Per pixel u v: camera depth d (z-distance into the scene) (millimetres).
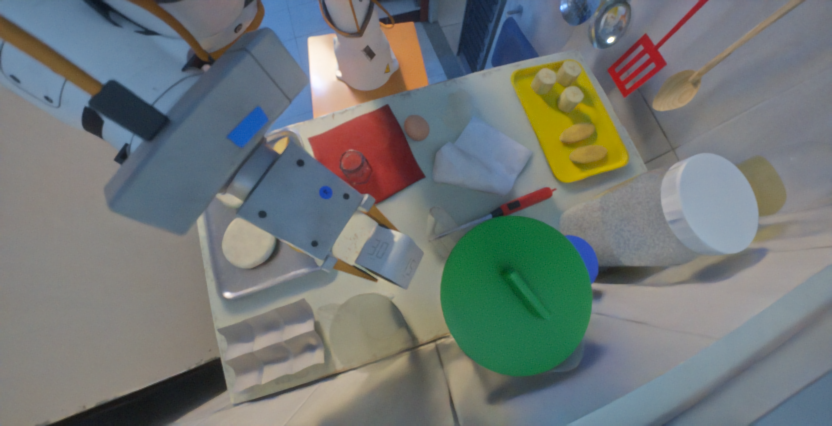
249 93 86
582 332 167
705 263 260
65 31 97
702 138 378
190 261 474
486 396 185
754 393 113
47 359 221
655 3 372
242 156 92
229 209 405
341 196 211
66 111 111
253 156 171
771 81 270
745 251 238
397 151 429
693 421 117
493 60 811
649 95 442
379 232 272
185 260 463
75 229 289
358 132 436
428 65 1480
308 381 355
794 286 144
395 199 414
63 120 117
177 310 411
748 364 132
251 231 385
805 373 108
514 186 421
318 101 619
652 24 390
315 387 335
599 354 182
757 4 258
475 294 171
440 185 420
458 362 268
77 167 310
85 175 319
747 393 115
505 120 447
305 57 1490
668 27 368
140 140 126
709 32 317
